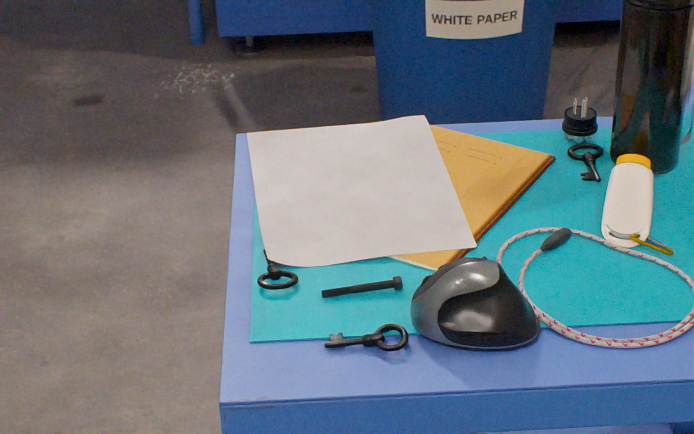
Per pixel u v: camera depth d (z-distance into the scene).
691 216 1.350
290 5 3.511
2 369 2.474
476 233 1.325
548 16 2.973
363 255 1.296
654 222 1.342
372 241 1.315
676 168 1.434
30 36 3.789
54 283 2.713
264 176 1.441
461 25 2.875
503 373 1.144
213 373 2.447
